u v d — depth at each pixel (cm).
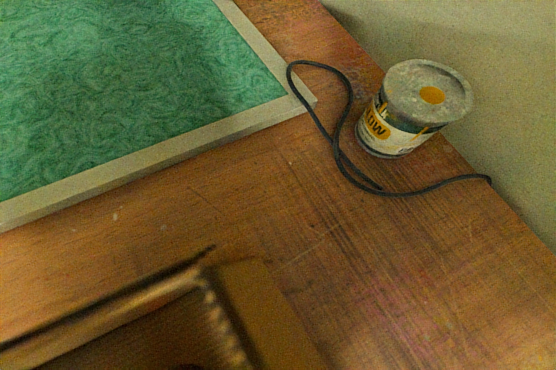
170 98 35.9
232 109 35.7
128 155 32.0
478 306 29.1
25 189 30.0
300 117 37.9
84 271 28.7
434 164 35.9
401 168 35.4
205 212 31.8
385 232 31.9
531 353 27.5
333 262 30.2
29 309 27.0
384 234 31.8
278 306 17.1
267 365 9.7
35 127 33.3
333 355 26.6
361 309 28.4
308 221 32.0
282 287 28.9
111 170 31.1
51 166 31.3
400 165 35.6
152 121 34.4
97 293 27.9
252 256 30.1
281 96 36.9
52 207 29.9
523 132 33.1
